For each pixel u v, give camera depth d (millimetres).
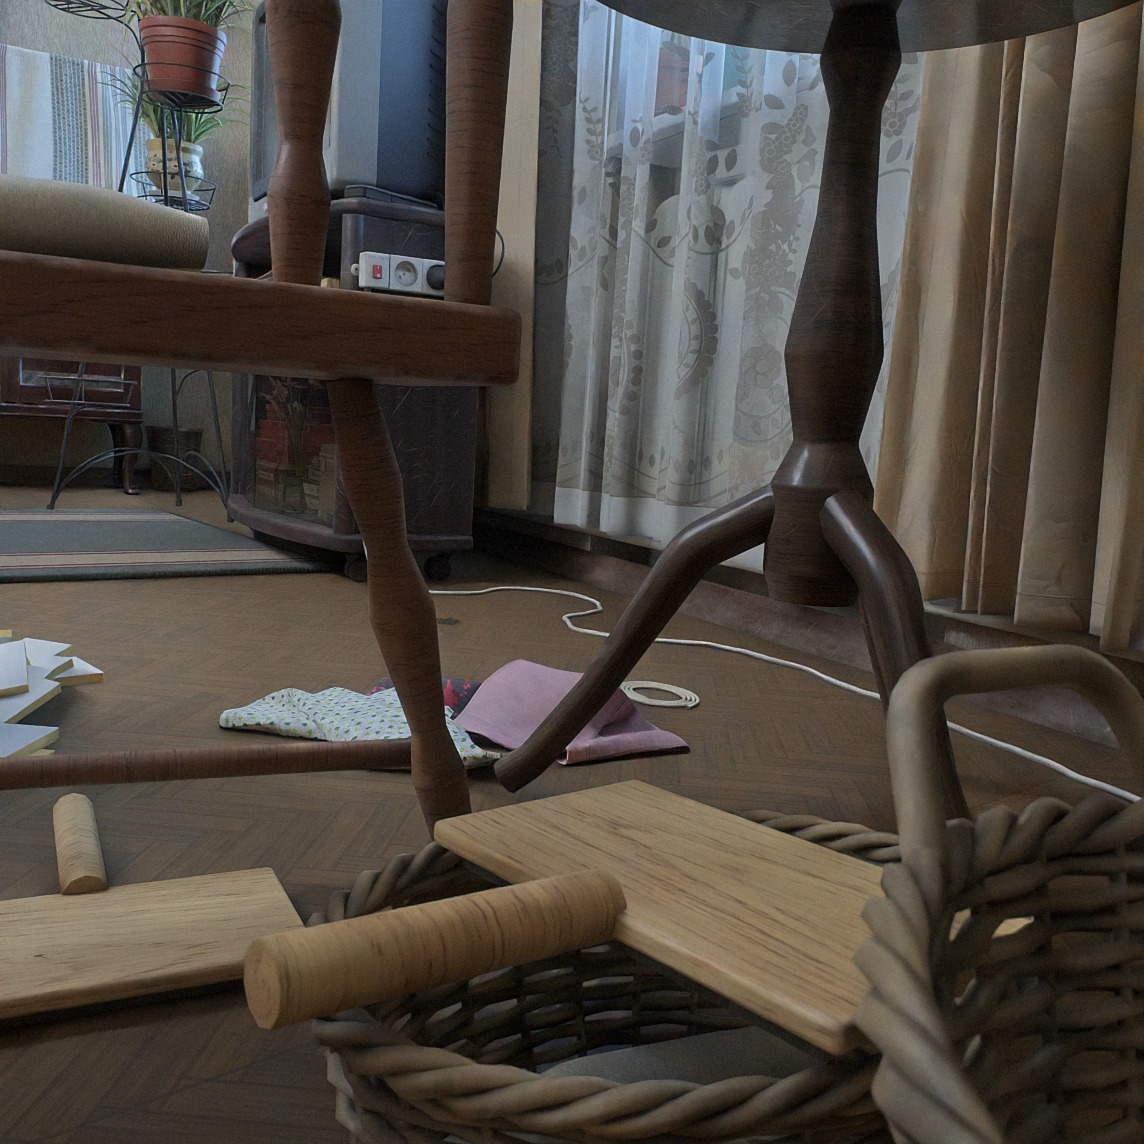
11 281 461
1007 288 1010
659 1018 501
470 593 1777
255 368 545
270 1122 441
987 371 1050
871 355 730
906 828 233
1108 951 262
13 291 462
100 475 3512
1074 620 996
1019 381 1022
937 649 1296
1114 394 938
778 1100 295
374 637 1401
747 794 878
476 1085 295
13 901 578
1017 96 1020
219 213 3579
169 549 2033
